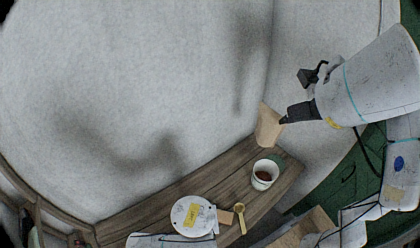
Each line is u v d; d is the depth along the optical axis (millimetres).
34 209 160
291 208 1072
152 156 571
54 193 295
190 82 503
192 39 413
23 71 109
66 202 350
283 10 484
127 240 219
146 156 550
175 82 466
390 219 253
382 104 82
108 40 264
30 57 114
